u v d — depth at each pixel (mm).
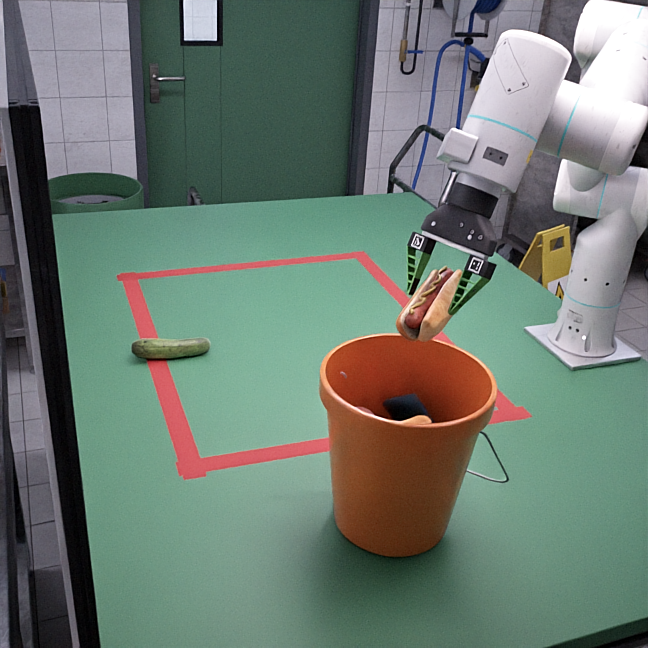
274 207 2578
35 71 3343
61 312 594
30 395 3101
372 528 1165
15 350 3401
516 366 1737
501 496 1338
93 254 2151
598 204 1635
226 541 1205
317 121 4022
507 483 1370
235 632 1054
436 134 3395
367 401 1286
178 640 1038
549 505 1324
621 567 1205
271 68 3809
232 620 1072
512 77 979
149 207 3915
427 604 1117
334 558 1186
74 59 3376
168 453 1390
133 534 1207
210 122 3826
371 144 4073
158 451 1394
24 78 599
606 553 1230
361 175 4130
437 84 4048
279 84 3860
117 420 1470
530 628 1089
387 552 1185
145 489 1301
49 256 571
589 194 1632
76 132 3519
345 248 2296
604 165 1059
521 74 975
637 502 1345
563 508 1320
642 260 4770
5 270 3599
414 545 1180
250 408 1530
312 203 2636
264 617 1080
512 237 4483
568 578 1178
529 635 1079
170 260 2145
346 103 4033
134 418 1478
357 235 2395
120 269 2074
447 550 1215
